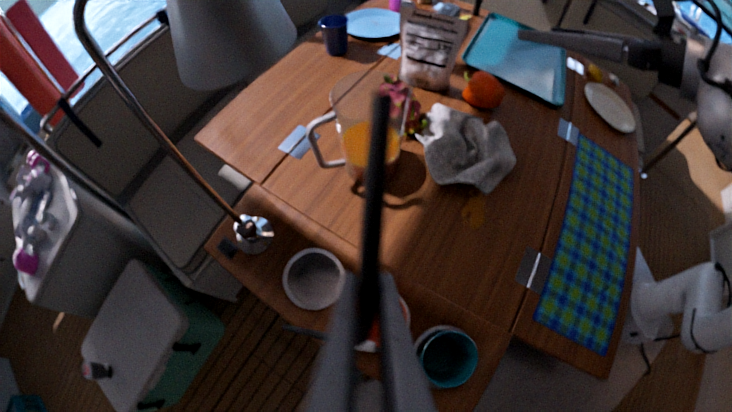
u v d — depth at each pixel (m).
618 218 0.461
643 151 0.904
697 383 0.703
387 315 0.074
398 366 0.056
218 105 0.992
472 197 0.486
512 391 0.418
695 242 1.140
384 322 0.071
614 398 0.374
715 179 1.400
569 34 0.224
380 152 0.079
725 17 0.392
